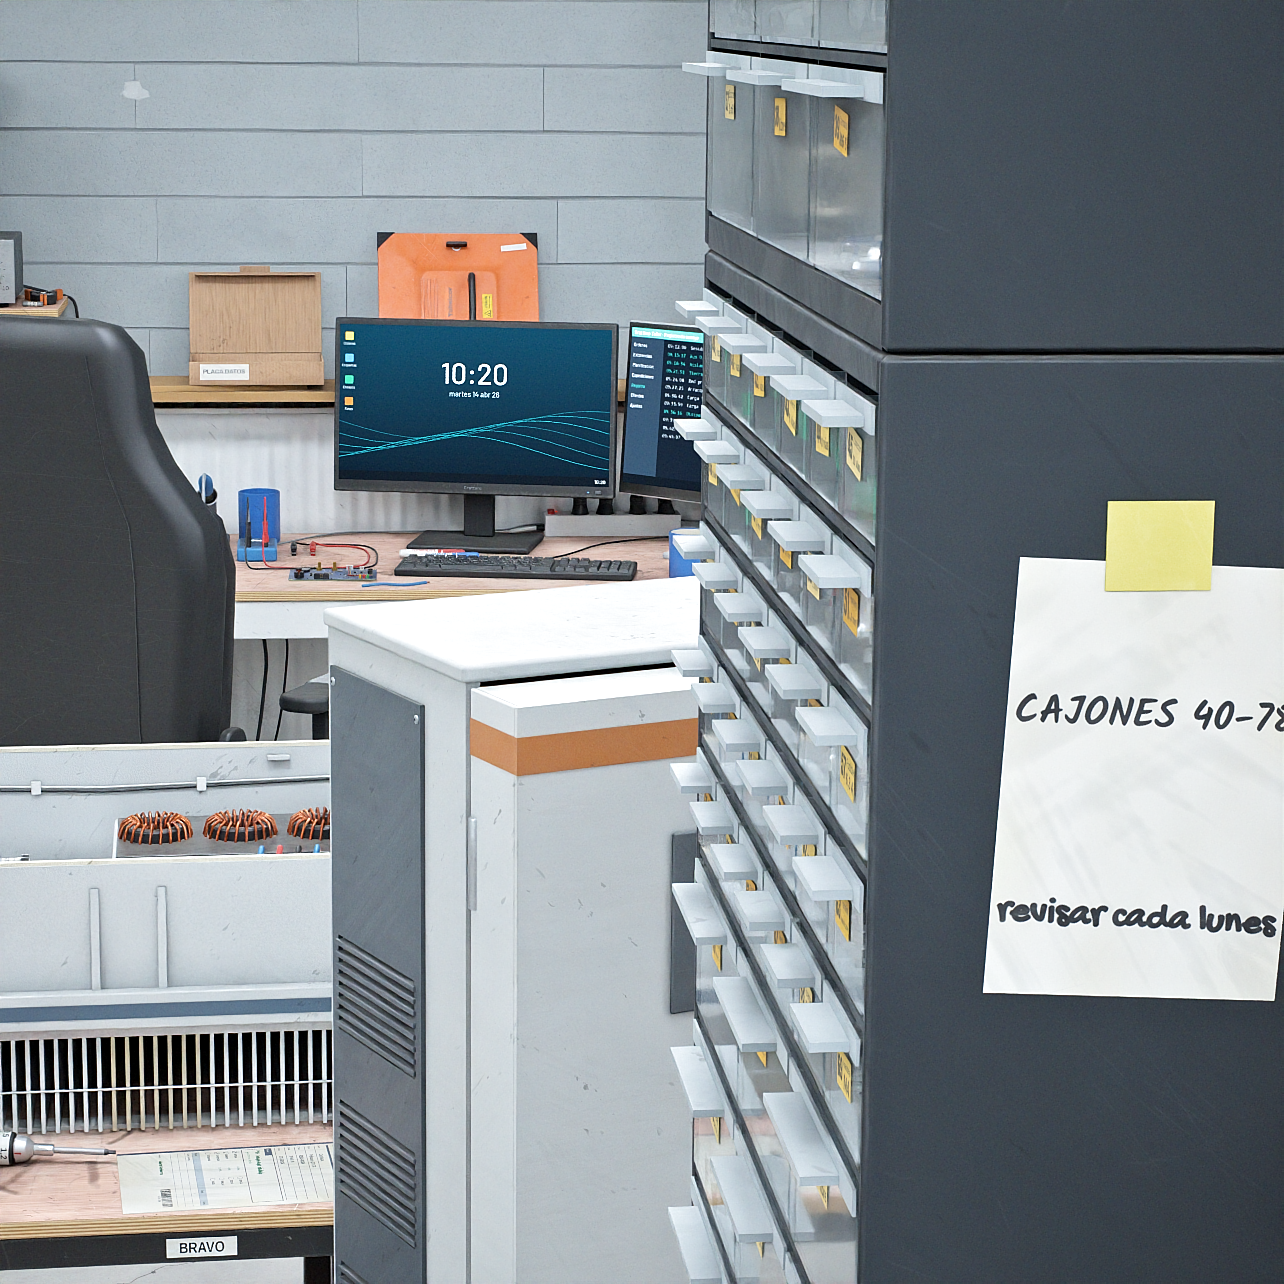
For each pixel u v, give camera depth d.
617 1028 2.400
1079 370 0.883
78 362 4.863
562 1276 2.415
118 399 4.860
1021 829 0.906
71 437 4.898
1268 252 0.882
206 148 6.377
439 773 2.431
